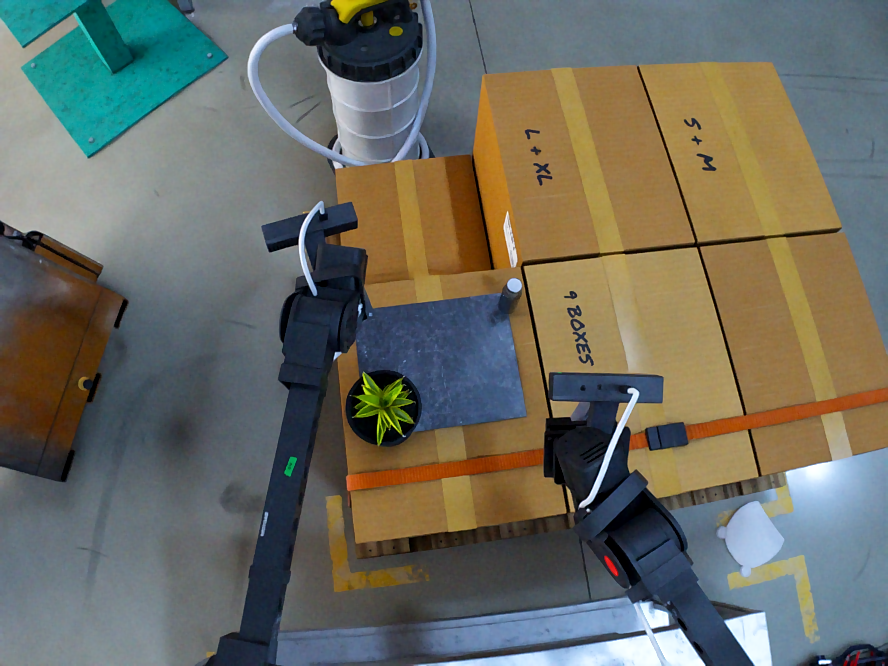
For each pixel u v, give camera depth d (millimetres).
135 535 1657
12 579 1597
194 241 1964
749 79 1318
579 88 1291
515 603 1621
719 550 1669
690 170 1228
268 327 1871
